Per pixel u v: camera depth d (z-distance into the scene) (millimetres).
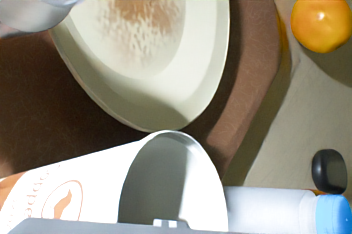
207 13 538
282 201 505
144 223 353
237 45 608
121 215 360
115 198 265
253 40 629
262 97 598
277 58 634
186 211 343
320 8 681
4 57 371
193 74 510
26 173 334
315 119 757
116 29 453
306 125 733
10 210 313
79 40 408
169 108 469
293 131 702
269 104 660
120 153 290
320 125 768
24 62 384
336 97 822
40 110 390
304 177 713
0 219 316
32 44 390
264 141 642
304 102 735
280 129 675
